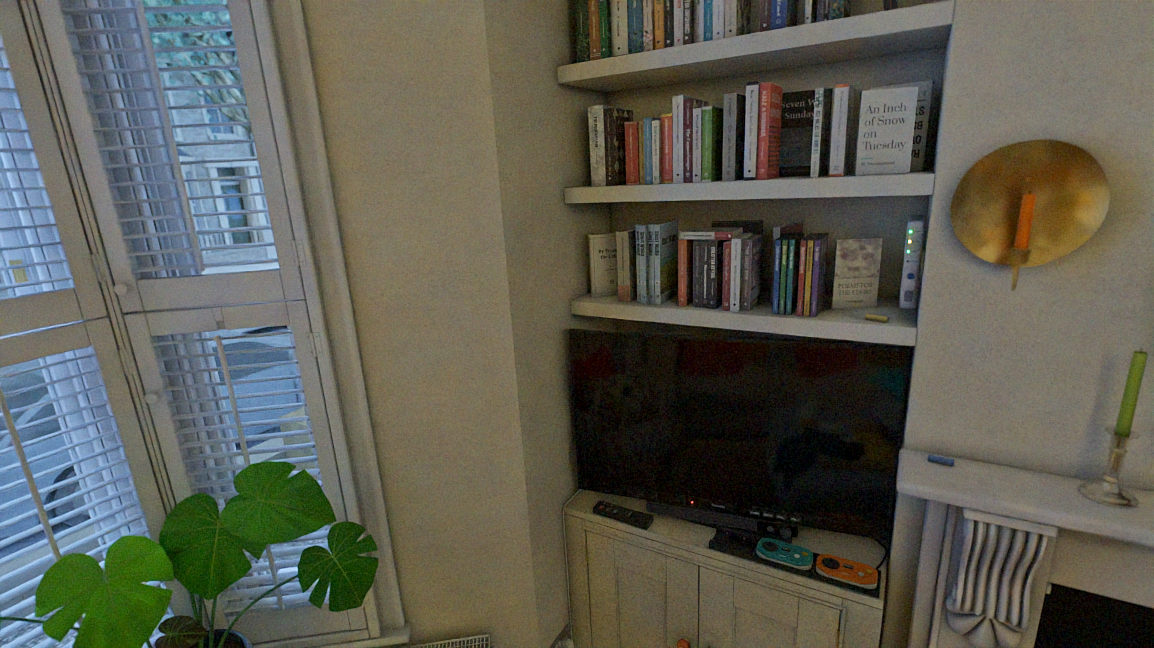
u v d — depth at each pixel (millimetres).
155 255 1336
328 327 1387
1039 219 1083
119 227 1244
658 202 1792
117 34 1266
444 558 1617
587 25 1478
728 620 1573
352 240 1354
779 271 1395
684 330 1861
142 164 1210
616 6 1439
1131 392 1029
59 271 1249
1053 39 1015
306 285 1323
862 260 1411
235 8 1163
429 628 1673
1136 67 971
